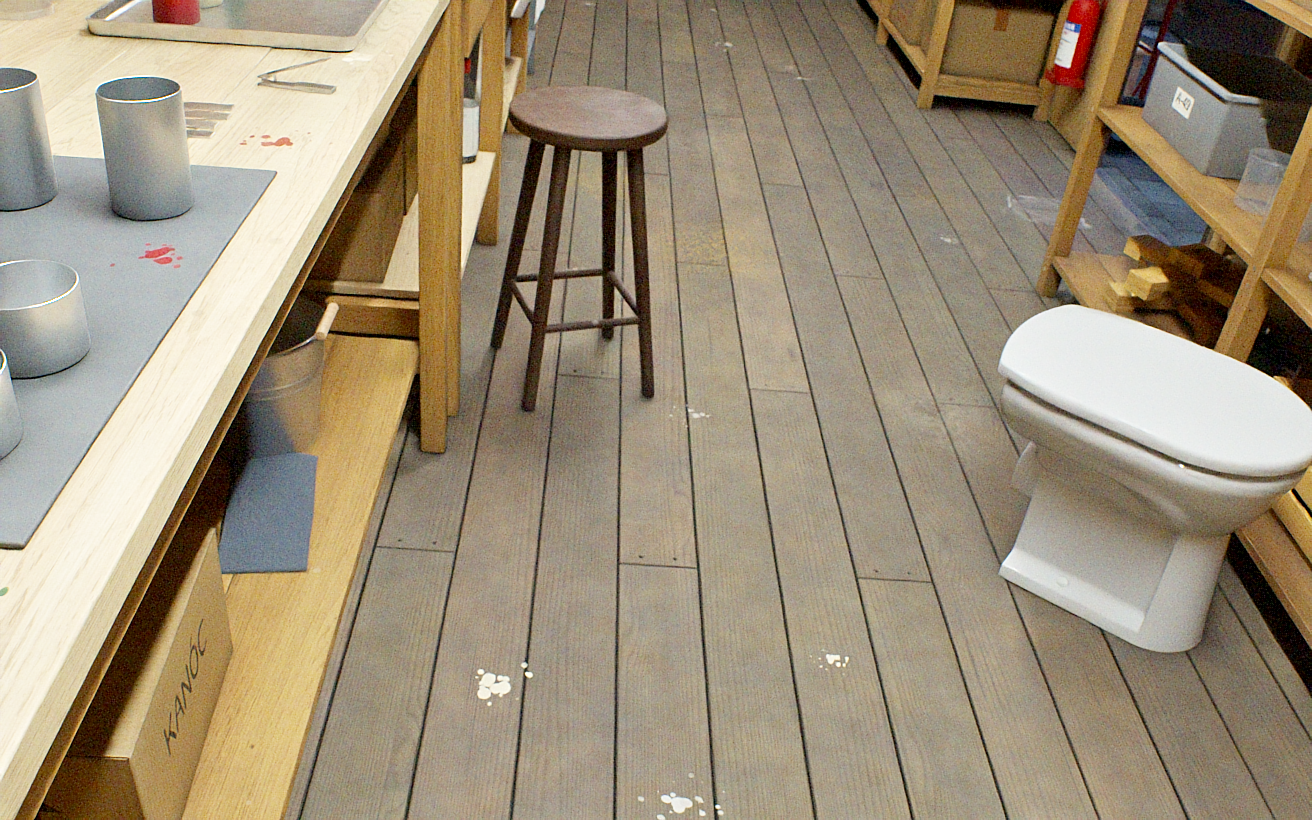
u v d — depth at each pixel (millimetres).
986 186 3668
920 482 2252
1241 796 1649
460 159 2009
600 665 1762
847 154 3787
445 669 1724
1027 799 1616
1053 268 2970
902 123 4124
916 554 2062
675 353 2583
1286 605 1863
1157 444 1665
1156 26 5996
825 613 1909
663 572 1958
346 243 2147
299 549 1585
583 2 5141
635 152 2148
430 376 2086
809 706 1731
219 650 1349
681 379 2492
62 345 680
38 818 1070
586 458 2213
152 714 1096
